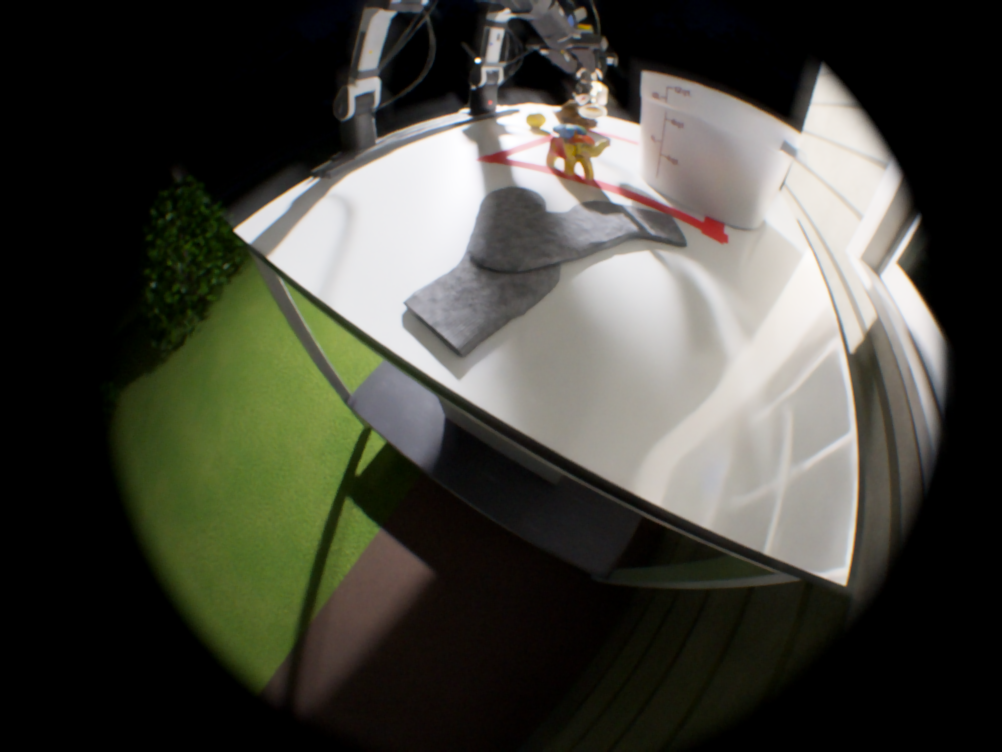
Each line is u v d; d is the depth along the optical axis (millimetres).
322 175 497
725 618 340
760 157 273
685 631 419
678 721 203
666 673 349
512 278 266
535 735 459
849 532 126
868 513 174
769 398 211
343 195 421
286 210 420
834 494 151
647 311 261
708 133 289
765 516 153
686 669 312
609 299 267
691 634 393
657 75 278
